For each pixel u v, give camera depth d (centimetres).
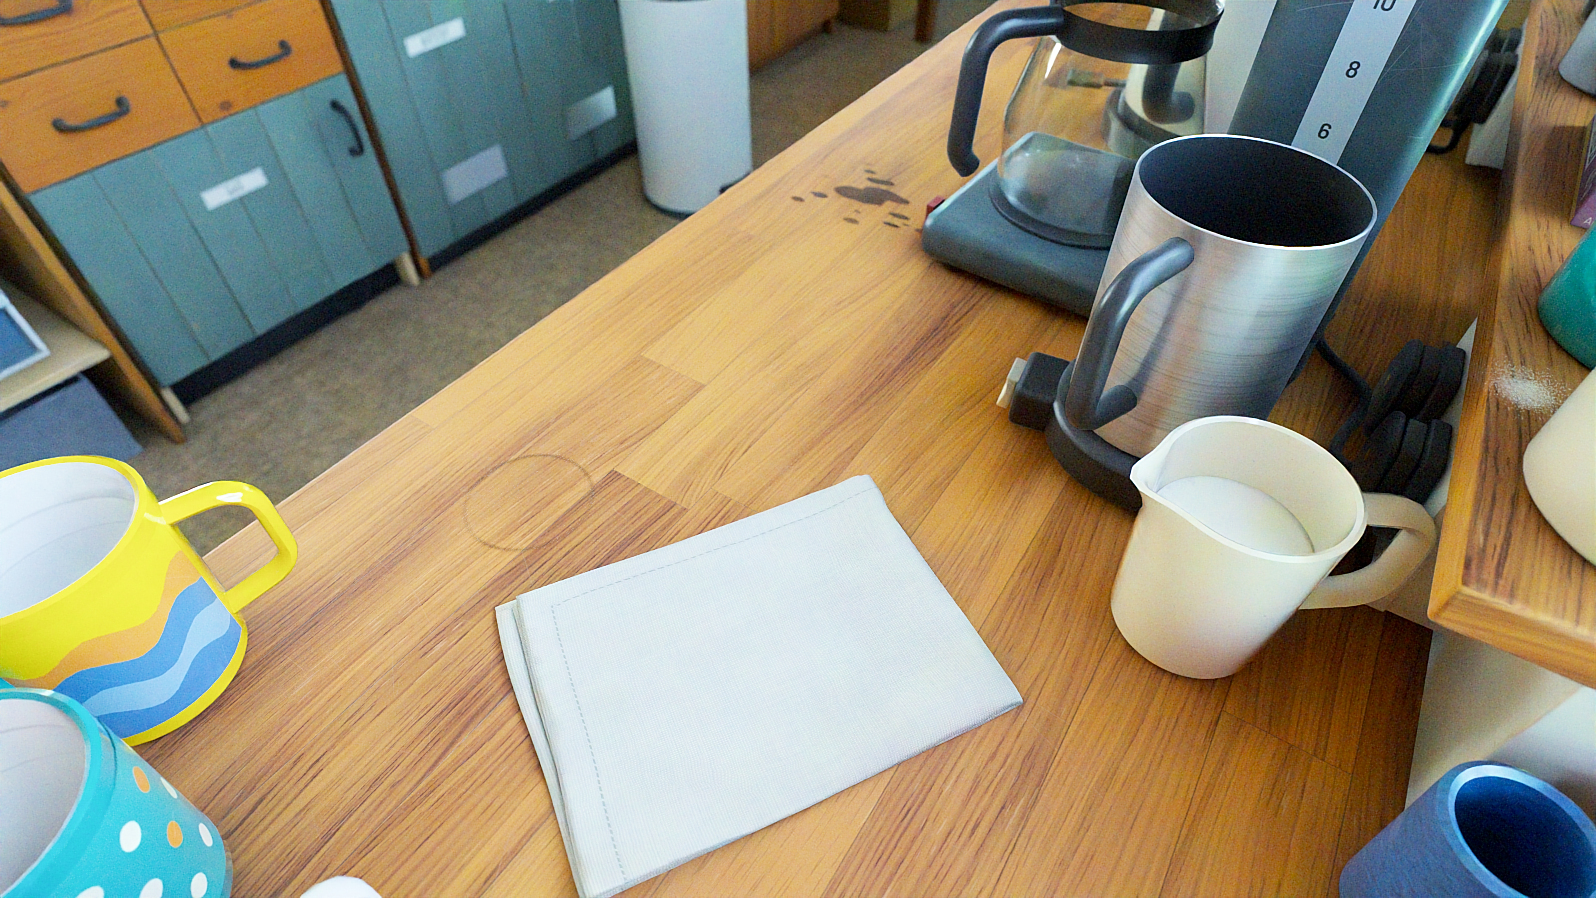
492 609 39.9
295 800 33.6
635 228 229.9
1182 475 37.3
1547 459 26.7
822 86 294.3
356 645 38.5
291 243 177.8
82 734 25.6
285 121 167.1
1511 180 42.7
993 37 48.3
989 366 52.4
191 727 35.7
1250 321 35.3
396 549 42.2
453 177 204.2
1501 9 34.7
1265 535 35.4
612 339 53.9
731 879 31.8
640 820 32.8
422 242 204.7
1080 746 35.5
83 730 25.6
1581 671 24.5
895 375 51.7
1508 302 34.7
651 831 32.4
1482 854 29.3
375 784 34.1
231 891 31.3
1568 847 26.4
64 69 135.6
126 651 31.7
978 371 52.1
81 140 141.1
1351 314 56.5
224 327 173.1
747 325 55.0
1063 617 39.9
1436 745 33.5
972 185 59.9
